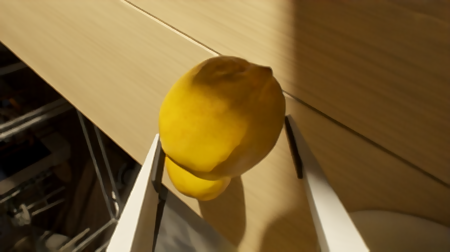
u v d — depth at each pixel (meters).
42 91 2.436
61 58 0.419
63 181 2.875
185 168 0.152
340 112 0.204
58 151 2.402
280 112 0.135
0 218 3.070
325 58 0.197
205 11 0.243
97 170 1.673
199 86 0.134
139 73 0.324
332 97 0.203
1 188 2.186
